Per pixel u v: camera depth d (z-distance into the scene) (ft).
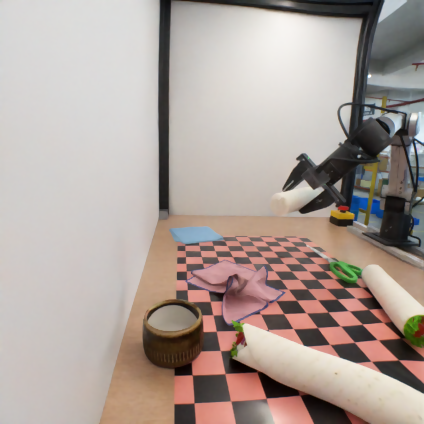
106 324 1.065
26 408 0.484
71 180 0.698
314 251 2.665
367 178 34.477
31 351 0.492
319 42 3.549
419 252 2.672
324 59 3.610
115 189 1.183
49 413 0.566
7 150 0.418
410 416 0.885
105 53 0.964
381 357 1.284
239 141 3.784
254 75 3.591
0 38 0.403
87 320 0.834
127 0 1.292
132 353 1.289
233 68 3.547
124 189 1.376
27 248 0.489
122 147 1.318
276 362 1.092
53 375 0.581
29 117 0.481
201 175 3.852
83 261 0.797
